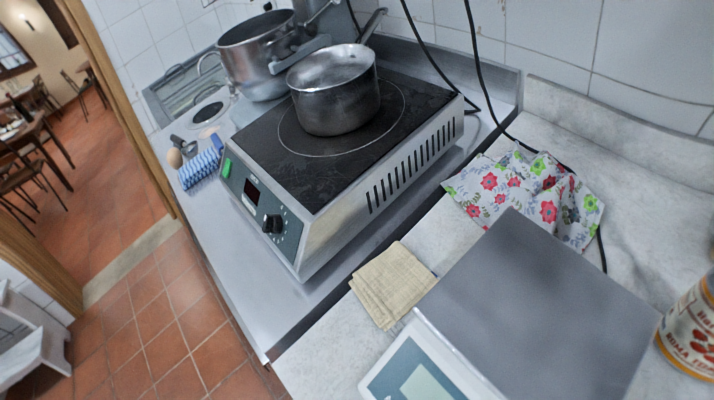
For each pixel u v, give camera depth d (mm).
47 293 1606
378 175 521
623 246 423
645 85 461
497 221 423
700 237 396
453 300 366
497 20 651
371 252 532
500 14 637
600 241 434
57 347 1522
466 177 586
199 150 877
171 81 1609
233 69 764
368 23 666
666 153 463
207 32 1802
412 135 547
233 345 1500
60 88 5936
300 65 628
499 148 628
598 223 453
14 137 2506
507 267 376
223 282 553
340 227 507
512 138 598
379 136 556
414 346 361
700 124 425
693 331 275
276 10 854
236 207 677
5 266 1429
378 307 458
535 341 310
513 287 357
